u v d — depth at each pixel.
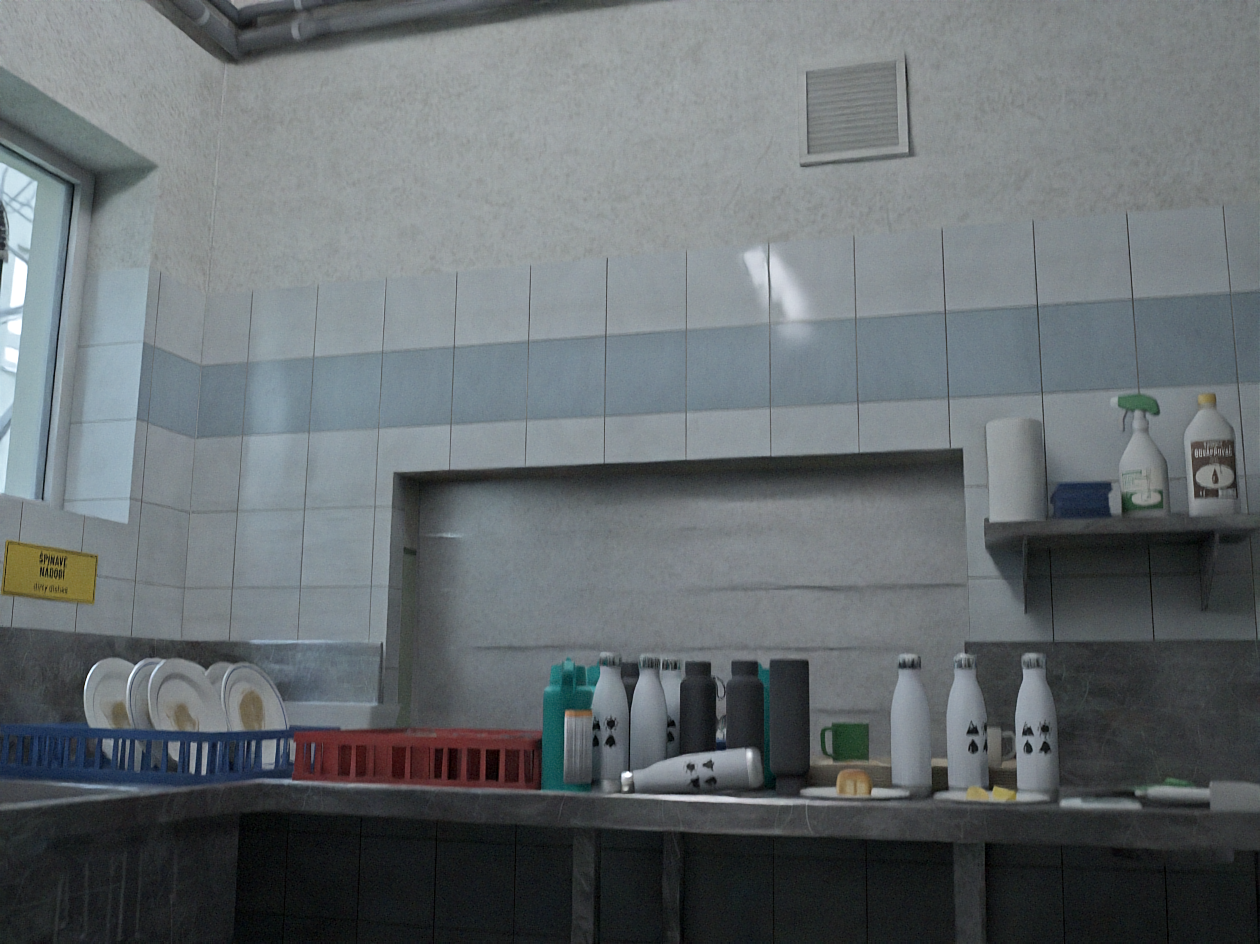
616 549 3.138
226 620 3.226
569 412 3.052
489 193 3.228
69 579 2.859
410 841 2.977
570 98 3.209
